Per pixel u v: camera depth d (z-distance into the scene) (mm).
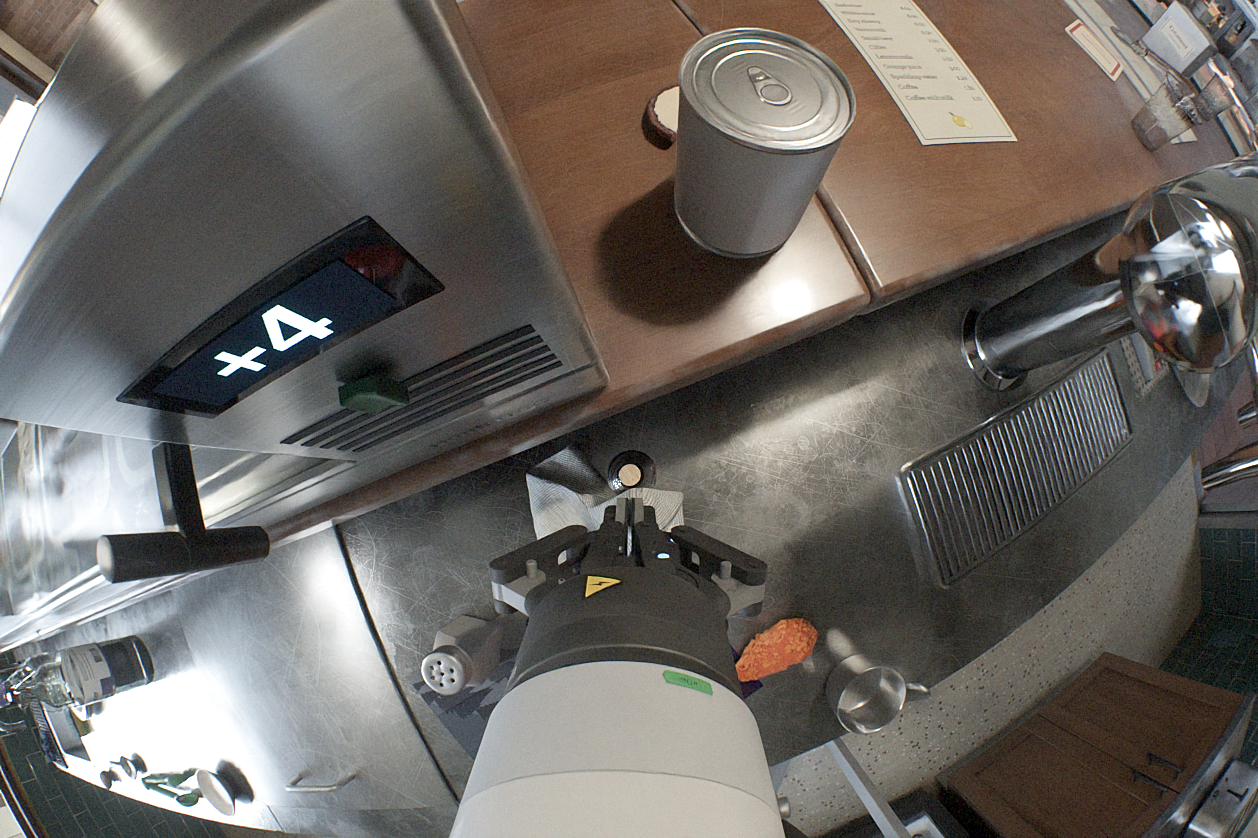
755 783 81
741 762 85
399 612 448
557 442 457
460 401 192
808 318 273
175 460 114
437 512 458
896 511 420
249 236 59
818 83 177
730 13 310
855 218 277
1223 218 58
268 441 142
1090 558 383
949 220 272
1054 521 397
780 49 181
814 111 175
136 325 59
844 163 283
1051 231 268
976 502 408
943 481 415
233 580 463
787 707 404
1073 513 394
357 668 437
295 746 429
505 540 449
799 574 422
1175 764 350
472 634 392
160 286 56
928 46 293
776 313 274
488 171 73
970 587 400
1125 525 379
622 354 278
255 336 83
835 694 368
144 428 90
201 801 428
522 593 198
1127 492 385
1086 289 251
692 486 441
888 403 434
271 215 58
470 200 78
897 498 422
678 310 279
